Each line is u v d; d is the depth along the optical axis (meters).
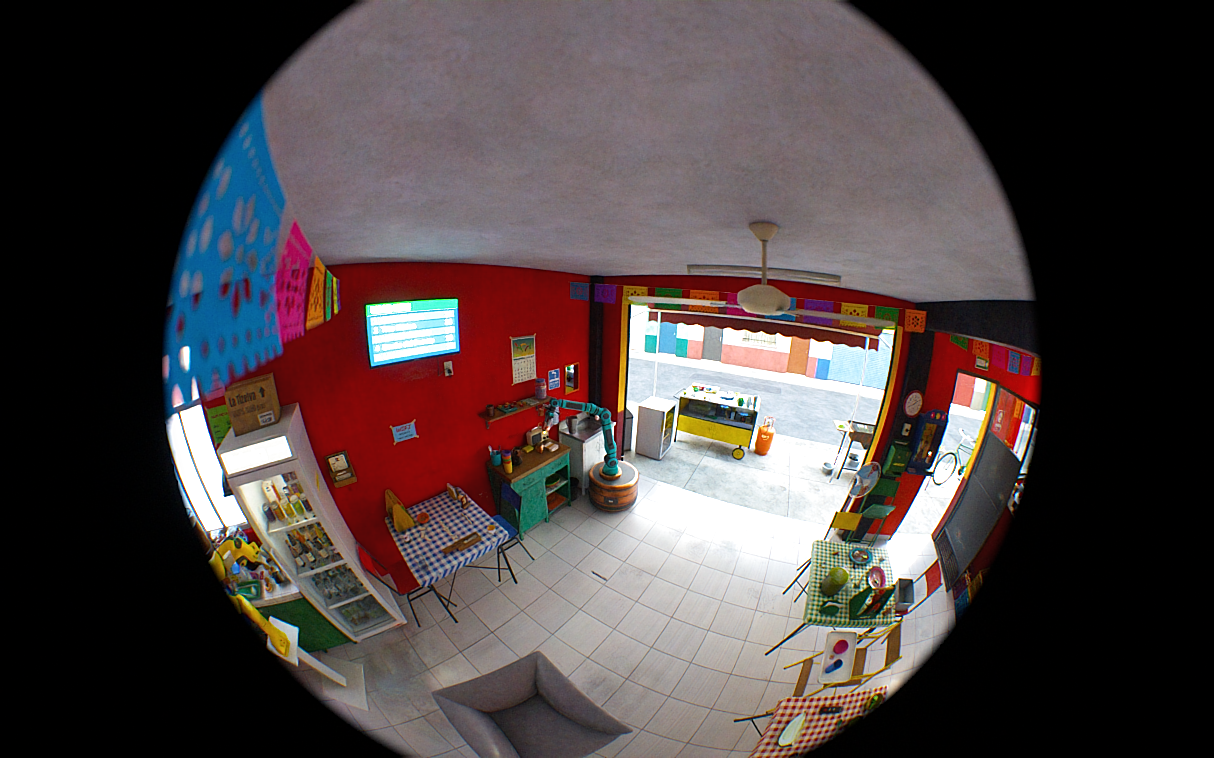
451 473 2.086
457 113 0.282
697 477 3.556
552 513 2.845
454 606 1.424
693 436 4.824
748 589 1.648
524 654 1.130
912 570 0.811
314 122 0.113
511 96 0.270
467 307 2.053
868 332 2.390
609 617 1.551
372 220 0.662
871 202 0.374
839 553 1.140
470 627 1.264
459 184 0.581
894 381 1.544
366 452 1.433
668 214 0.901
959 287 0.444
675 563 2.115
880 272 0.930
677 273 2.664
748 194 0.608
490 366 2.339
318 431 1.107
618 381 3.467
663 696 0.780
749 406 3.811
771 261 1.450
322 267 0.474
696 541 2.379
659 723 0.540
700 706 0.628
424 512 1.704
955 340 0.813
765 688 0.605
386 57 0.087
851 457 2.980
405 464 1.714
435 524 1.609
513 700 0.516
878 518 1.459
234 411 0.382
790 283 2.095
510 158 0.489
